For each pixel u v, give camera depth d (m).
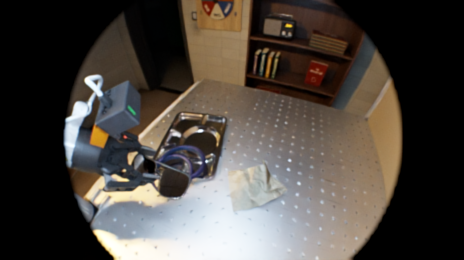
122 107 0.164
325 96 1.489
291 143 0.742
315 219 0.505
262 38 1.133
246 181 0.585
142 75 2.405
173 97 2.469
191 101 0.957
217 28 1.443
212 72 1.880
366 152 0.715
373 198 0.545
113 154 0.244
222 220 0.504
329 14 1.009
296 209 0.531
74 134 0.184
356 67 1.221
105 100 0.161
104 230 0.447
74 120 0.180
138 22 1.862
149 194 0.554
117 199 0.531
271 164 0.659
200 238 0.464
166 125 0.807
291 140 0.754
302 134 0.784
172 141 0.733
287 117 0.884
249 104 0.948
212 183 0.595
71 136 0.178
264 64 1.310
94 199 0.517
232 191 0.572
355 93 1.387
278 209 0.532
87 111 0.192
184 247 0.443
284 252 0.438
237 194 0.564
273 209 0.532
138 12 1.778
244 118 0.858
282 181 0.606
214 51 1.665
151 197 0.547
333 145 0.737
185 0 1.340
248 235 0.474
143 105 2.320
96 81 1.865
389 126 0.647
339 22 1.018
